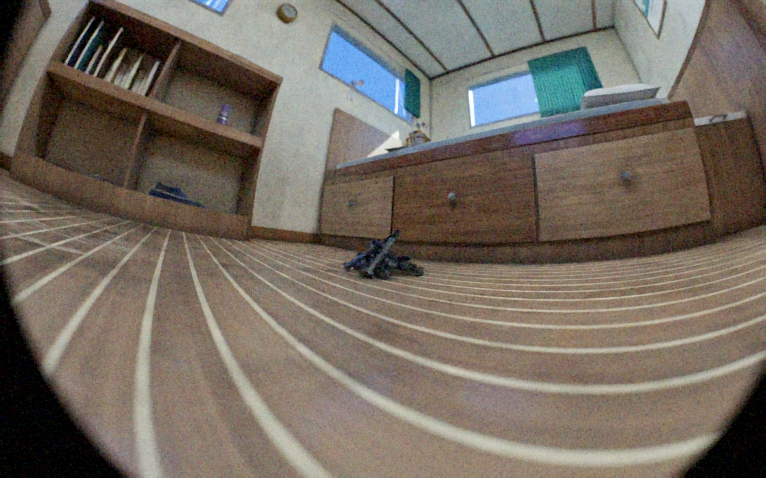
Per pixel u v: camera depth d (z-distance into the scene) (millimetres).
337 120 1706
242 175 1113
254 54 1223
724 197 340
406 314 246
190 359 75
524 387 90
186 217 681
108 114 536
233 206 1064
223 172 1043
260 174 1218
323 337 162
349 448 51
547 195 714
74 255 87
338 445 52
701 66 522
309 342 148
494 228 804
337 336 168
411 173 1103
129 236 287
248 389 73
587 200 623
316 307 238
